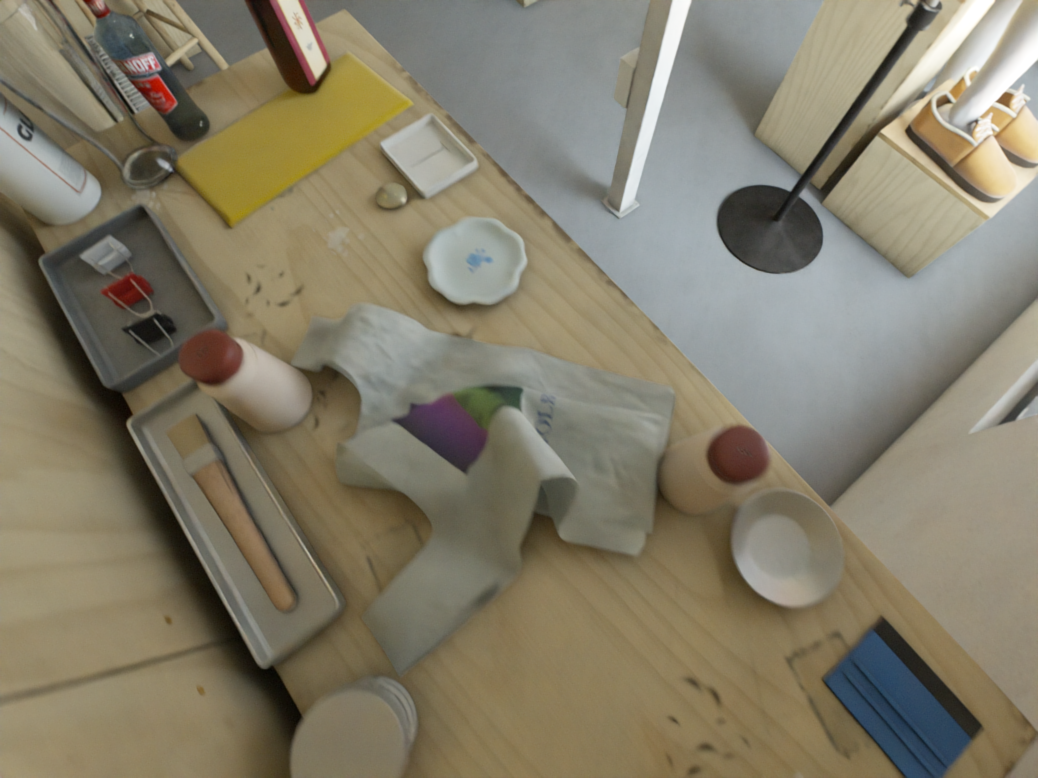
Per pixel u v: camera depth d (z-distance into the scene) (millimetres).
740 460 315
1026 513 685
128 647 301
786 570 393
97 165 527
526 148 1678
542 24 1879
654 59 1095
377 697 316
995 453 892
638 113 1240
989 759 353
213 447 415
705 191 1624
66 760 224
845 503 1231
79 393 433
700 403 442
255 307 472
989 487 812
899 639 376
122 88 1064
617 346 460
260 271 484
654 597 390
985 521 741
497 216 507
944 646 378
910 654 373
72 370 447
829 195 1568
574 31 1868
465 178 522
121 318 464
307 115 547
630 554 400
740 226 1556
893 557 848
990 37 1376
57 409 392
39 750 216
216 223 503
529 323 467
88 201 500
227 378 346
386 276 483
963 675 371
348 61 574
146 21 1655
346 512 410
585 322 468
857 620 384
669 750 356
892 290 1507
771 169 1656
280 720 380
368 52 583
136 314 461
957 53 1471
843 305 1489
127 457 434
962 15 1125
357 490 416
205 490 401
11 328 407
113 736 254
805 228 1556
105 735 251
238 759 318
